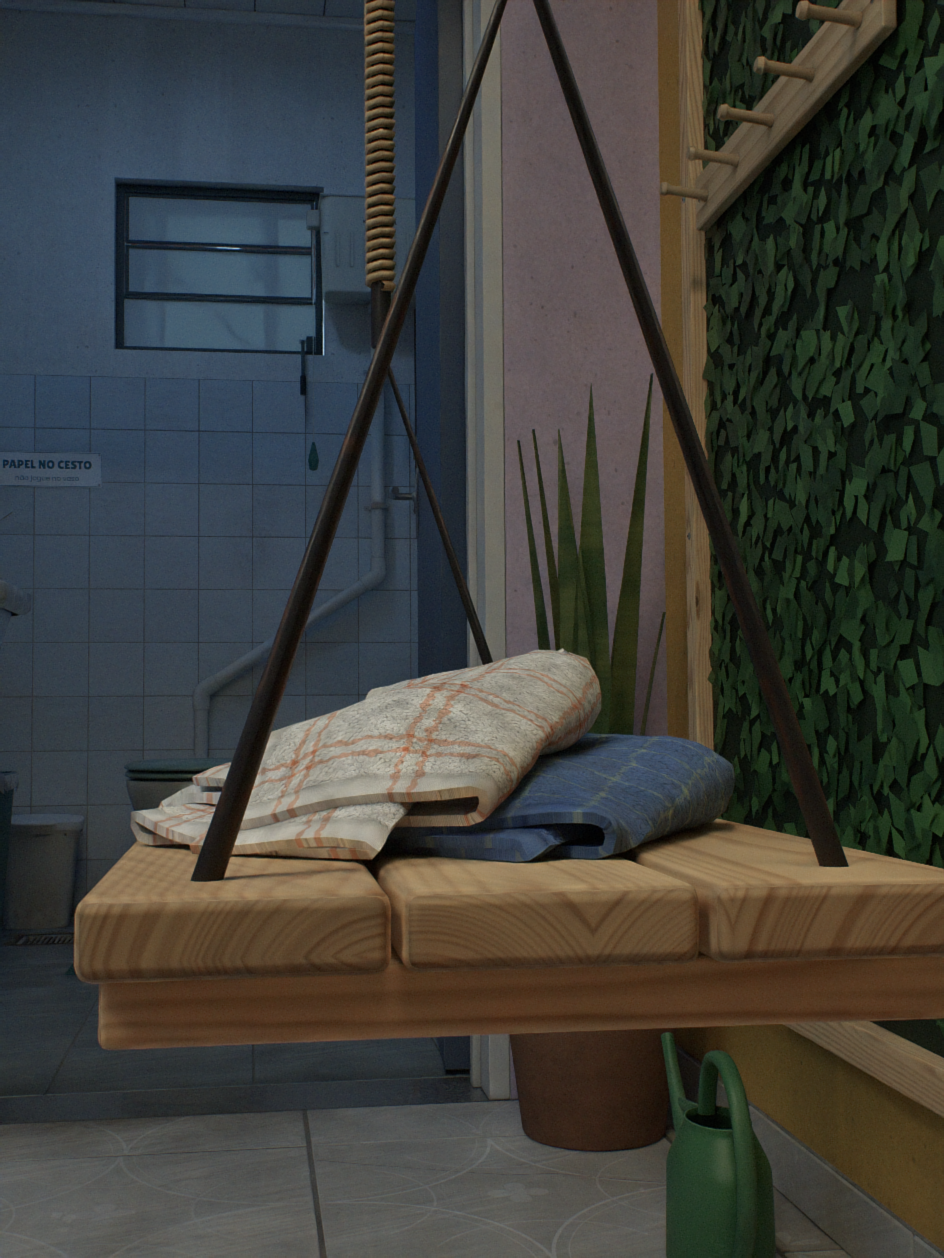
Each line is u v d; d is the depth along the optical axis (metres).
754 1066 1.835
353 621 4.350
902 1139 1.420
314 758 0.550
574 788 0.549
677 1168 1.489
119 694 4.243
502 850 0.506
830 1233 1.579
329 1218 1.654
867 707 1.464
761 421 1.751
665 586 2.230
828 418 1.548
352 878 0.459
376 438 4.322
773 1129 1.750
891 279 1.411
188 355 4.332
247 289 4.427
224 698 4.283
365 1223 1.637
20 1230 1.628
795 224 1.643
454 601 2.342
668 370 0.484
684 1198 1.473
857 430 1.489
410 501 4.396
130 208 4.392
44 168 4.306
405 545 4.386
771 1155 1.757
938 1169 1.346
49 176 4.307
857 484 1.474
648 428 1.969
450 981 0.447
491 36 0.483
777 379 1.714
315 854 0.517
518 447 2.008
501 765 0.526
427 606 2.815
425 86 2.826
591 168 0.488
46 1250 1.567
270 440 4.347
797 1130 1.692
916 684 1.351
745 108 1.810
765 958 0.442
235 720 4.284
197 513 4.305
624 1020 0.454
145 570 4.274
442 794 0.511
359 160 4.439
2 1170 1.842
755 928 0.441
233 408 4.338
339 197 4.255
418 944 0.426
